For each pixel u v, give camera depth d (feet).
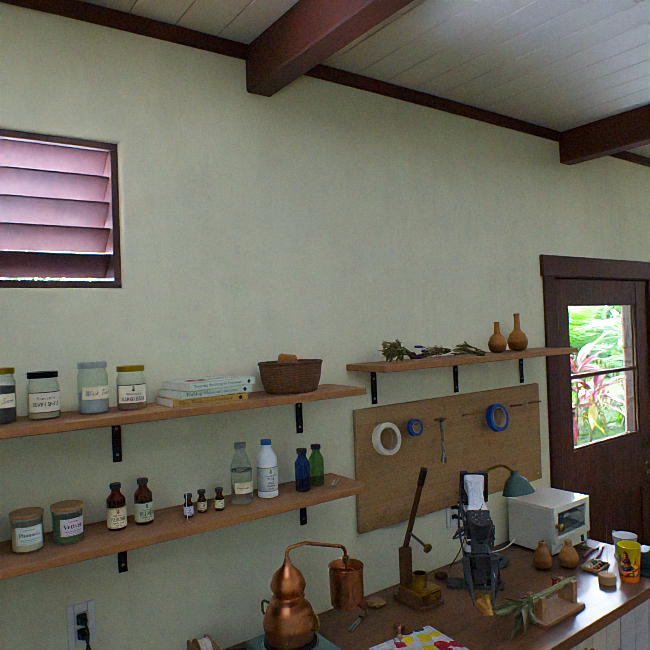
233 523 5.073
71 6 5.007
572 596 6.209
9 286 4.761
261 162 6.134
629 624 6.535
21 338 4.773
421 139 7.504
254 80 5.912
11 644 4.642
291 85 6.379
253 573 5.934
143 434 5.334
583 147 8.952
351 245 6.792
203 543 5.634
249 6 5.313
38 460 4.817
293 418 6.268
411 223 7.354
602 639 6.201
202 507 5.200
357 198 6.865
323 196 6.583
